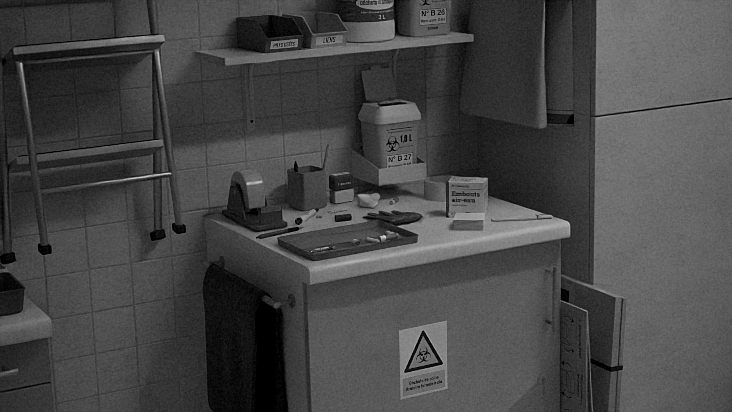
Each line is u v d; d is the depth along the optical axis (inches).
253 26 135.32
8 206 129.15
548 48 140.01
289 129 144.11
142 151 132.20
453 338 131.83
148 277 139.58
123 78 134.39
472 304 132.16
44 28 129.75
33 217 132.66
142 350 140.76
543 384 138.19
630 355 145.27
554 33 139.20
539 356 137.33
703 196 146.03
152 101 133.17
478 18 145.39
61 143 132.62
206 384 145.02
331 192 144.56
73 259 135.39
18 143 130.60
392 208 141.96
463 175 155.72
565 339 137.67
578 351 136.07
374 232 132.03
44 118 131.37
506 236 131.18
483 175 155.69
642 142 140.61
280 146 143.97
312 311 123.77
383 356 128.36
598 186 138.92
